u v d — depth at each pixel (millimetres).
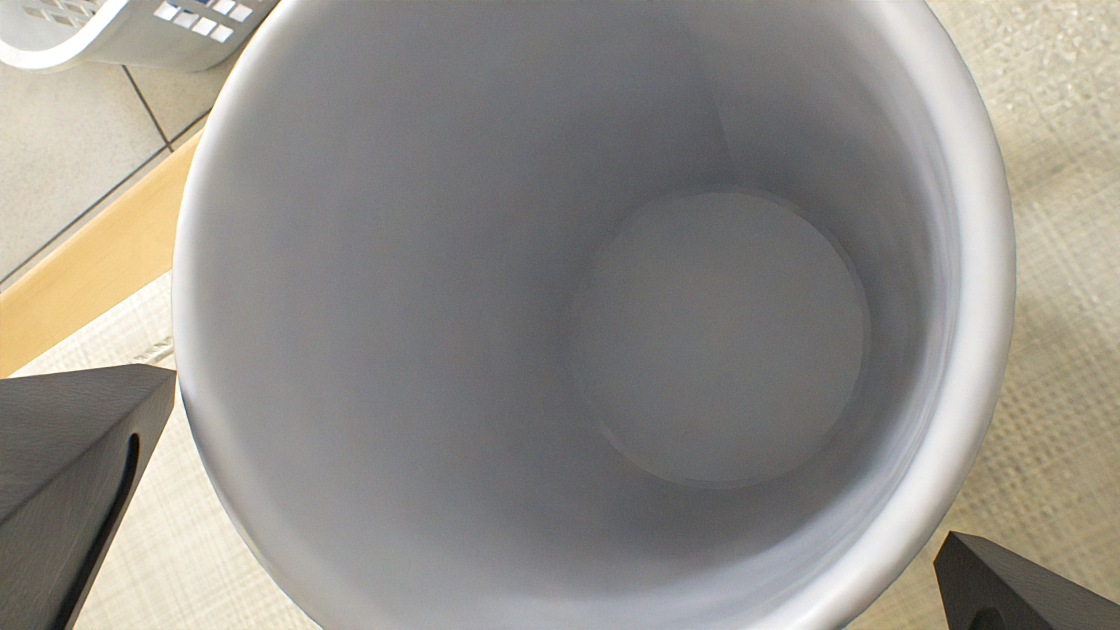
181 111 1491
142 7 1258
